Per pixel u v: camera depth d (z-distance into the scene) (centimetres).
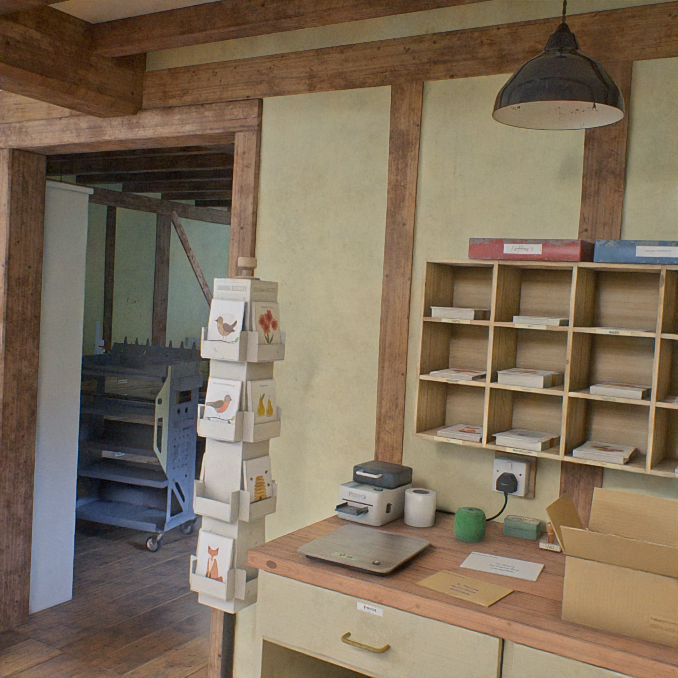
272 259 249.4
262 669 177.1
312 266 241.6
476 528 189.2
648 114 190.8
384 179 228.4
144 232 677.1
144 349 483.3
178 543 453.2
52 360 346.5
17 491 328.5
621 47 193.0
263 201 251.0
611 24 194.1
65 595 362.4
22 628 332.5
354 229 233.8
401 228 224.8
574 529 138.6
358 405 233.7
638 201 192.2
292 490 246.5
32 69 238.2
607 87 149.4
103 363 466.7
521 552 184.6
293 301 245.4
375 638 159.2
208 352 209.8
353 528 188.4
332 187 237.6
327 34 237.9
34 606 348.1
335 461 238.1
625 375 191.8
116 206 647.3
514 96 152.6
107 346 650.4
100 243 637.1
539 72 151.0
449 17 217.3
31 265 326.1
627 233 193.6
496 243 187.5
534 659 142.2
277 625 171.8
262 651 176.5
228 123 256.1
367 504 197.9
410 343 224.6
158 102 272.8
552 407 201.2
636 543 134.0
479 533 189.6
